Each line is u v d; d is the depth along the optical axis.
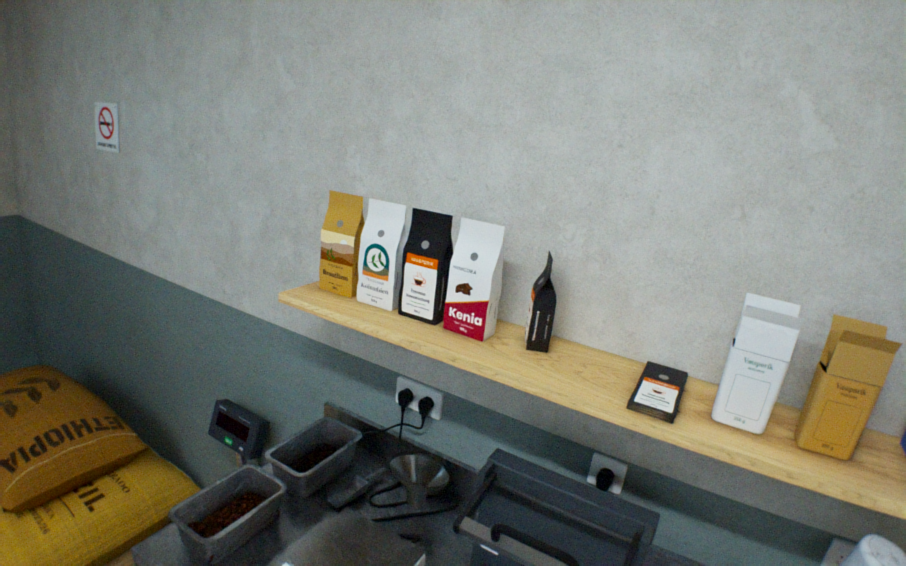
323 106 1.447
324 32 1.391
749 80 0.923
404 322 1.220
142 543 1.164
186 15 1.666
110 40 1.933
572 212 1.153
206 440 2.158
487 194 1.249
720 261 1.020
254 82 1.564
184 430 2.239
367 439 1.616
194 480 2.299
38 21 2.242
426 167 1.319
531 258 1.226
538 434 1.320
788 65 0.884
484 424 1.400
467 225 1.147
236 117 1.637
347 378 1.631
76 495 1.868
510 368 1.048
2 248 2.744
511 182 1.211
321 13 1.382
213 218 1.804
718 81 0.951
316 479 1.406
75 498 1.853
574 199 1.144
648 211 1.071
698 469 1.128
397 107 1.325
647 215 1.073
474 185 1.261
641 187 1.067
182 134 1.800
